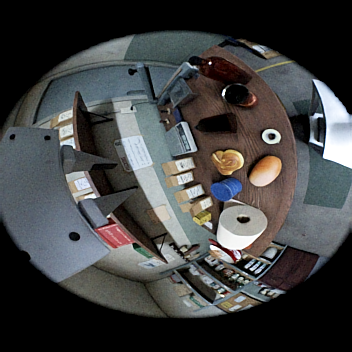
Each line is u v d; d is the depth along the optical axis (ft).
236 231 0.935
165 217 2.759
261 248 1.170
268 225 1.051
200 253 3.885
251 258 2.871
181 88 1.041
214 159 1.448
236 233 0.906
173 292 1.734
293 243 2.023
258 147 0.919
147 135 2.326
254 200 1.216
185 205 2.097
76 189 1.180
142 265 2.488
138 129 2.207
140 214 2.441
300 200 2.120
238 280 1.599
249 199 1.291
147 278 2.618
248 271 2.323
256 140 0.899
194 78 0.923
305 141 1.521
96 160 0.288
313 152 1.401
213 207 2.198
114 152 2.042
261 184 0.930
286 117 0.489
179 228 3.048
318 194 1.433
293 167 0.651
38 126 0.823
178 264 3.354
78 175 1.701
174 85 1.168
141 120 2.193
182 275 3.215
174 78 0.986
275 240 3.094
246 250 1.572
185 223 3.125
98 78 1.234
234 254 1.198
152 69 1.909
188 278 2.913
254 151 0.984
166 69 2.138
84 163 0.247
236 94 0.619
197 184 2.243
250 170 1.134
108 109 1.755
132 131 2.152
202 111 1.282
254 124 0.816
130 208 2.317
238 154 1.113
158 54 1.173
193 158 2.075
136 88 1.970
